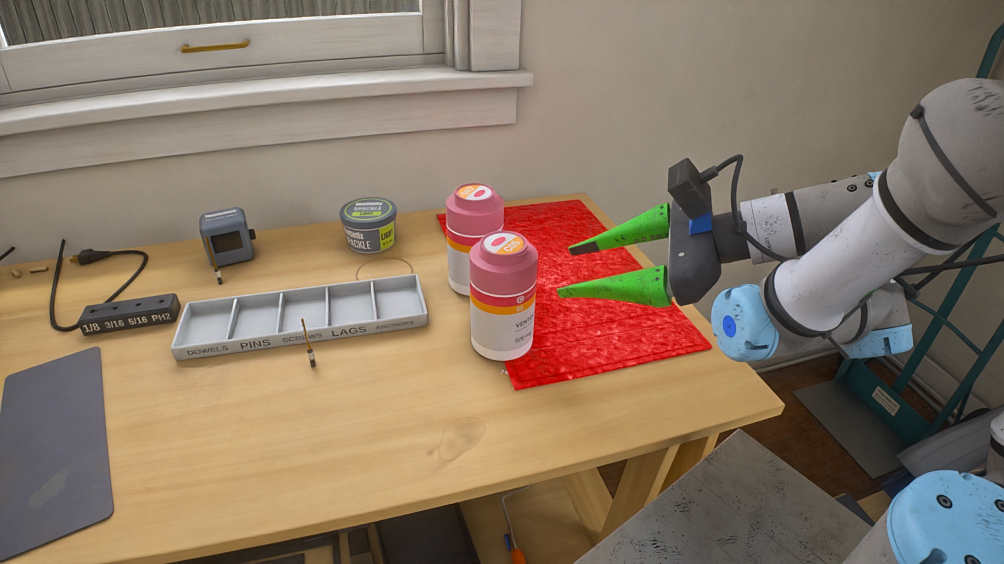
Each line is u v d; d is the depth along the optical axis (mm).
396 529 957
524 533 979
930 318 1640
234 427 567
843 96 1213
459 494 515
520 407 606
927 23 1163
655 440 569
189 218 931
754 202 490
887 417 1522
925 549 234
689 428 583
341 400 606
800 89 1165
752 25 1041
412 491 512
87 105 764
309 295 757
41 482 487
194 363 647
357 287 770
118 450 532
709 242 494
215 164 894
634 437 573
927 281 419
